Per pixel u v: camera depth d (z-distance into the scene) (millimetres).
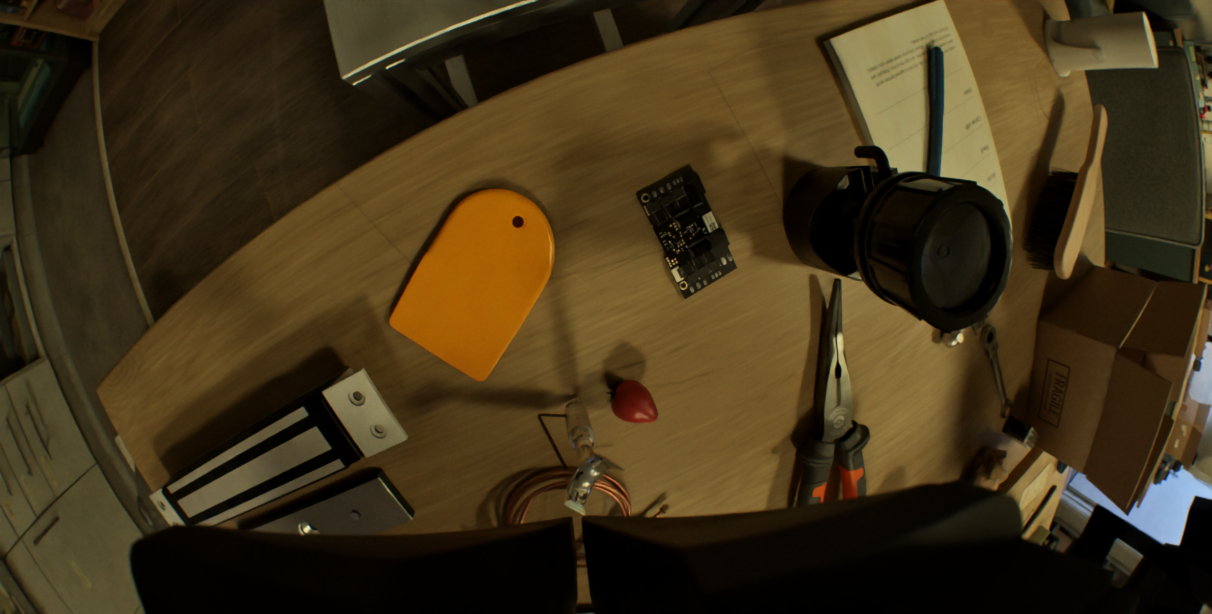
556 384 243
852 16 224
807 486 277
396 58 210
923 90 238
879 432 307
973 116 251
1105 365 245
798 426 285
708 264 240
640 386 234
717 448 275
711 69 218
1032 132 280
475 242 210
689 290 242
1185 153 283
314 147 789
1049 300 336
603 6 258
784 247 251
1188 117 244
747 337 260
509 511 247
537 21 248
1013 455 389
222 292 189
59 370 570
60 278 587
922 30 227
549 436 197
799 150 238
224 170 739
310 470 192
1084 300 313
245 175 758
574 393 247
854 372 285
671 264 237
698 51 214
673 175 228
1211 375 700
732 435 275
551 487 240
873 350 284
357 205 199
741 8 339
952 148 253
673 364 254
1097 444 254
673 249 235
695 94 220
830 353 263
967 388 325
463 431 239
